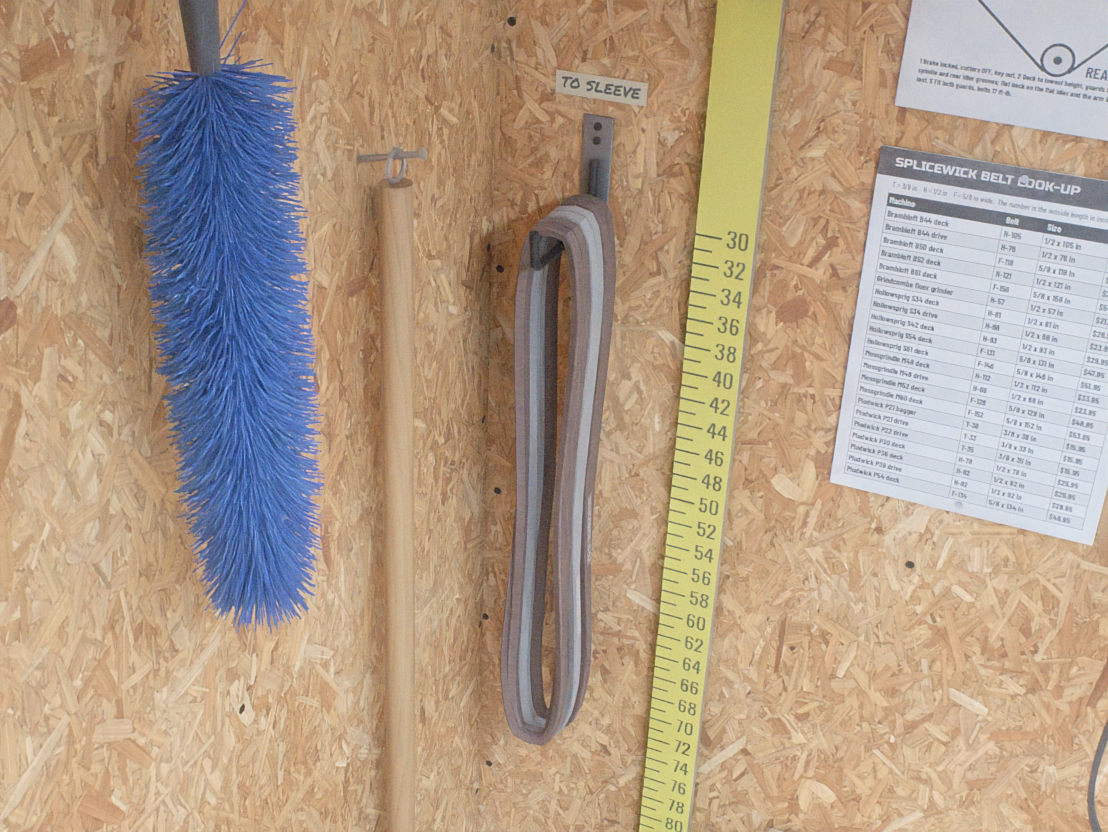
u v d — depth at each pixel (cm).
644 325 124.6
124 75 76.4
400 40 103.8
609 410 129.7
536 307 120.3
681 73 113.8
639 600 137.2
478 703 150.7
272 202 76.1
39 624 79.9
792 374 120.7
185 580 92.8
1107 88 101.2
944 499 119.4
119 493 84.1
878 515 122.9
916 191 109.7
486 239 126.1
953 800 131.9
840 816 138.0
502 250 127.3
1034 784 127.6
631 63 115.2
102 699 87.1
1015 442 114.8
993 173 106.8
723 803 143.4
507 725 151.1
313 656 112.4
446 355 123.5
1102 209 104.7
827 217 113.8
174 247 75.0
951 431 116.6
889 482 120.8
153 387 85.0
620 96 116.6
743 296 118.1
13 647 78.2
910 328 114.4
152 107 72.0
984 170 107.0
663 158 117.4
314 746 116.1
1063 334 109.6
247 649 102.3
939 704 128.2
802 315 118.1
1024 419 113.7
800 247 115.8
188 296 73.3
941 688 127.5
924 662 127.1
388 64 102.9
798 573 128.6
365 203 104.2
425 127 110.5
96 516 82.5
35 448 76.3
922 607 124.9
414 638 119.8
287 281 77.1
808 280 116.7
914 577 124.0
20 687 79.5
